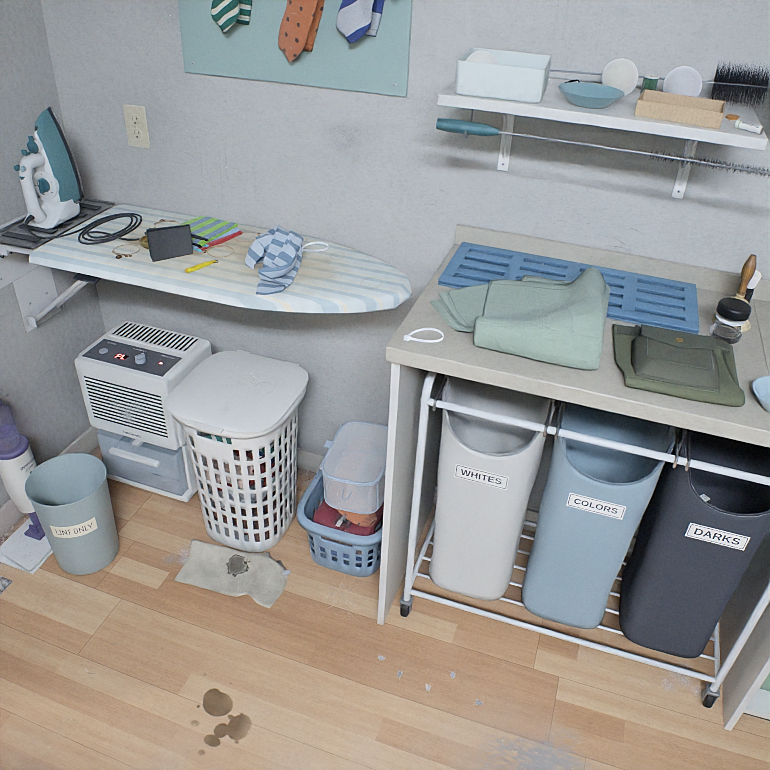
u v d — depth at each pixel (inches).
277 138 70.36
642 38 55.00
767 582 64.38
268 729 64.63
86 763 60.98
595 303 51.73
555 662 71.76
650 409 48.40
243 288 61.72
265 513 82.48
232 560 80.13
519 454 60.48
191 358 80.76
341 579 79.65
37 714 64.46
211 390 74.15
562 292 58.33
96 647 70.81
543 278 60.59
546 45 57.67
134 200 80.45
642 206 62.12
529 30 57.47
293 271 63.86
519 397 72.45
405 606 74.74
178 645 71.56
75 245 67.78
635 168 60.59
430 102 63.43
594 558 64.26
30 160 67.63
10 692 66.10
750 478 52.78
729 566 59.57
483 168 65.11
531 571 69.90
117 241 68.81
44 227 70.67
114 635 72.11
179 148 74.74
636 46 55.46
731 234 60.79
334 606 76.54
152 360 79.64
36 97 73.32
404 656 71.74
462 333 55.14
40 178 70.40
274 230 65.94
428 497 84.97
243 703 66.66
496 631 74.67
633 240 64.03
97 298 90.68
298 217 74.51
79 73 73.76
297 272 64.60
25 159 67.40
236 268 64.82
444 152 65.52
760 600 58.99
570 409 70.14
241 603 76.30
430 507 88.43
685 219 61.46
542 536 66.36
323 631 73.83
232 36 65.67
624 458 71.77
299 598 77.21
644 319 57.20
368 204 71.00
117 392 80.54
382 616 73.92
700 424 47.72
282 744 63.50
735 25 52.34
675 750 64.19
